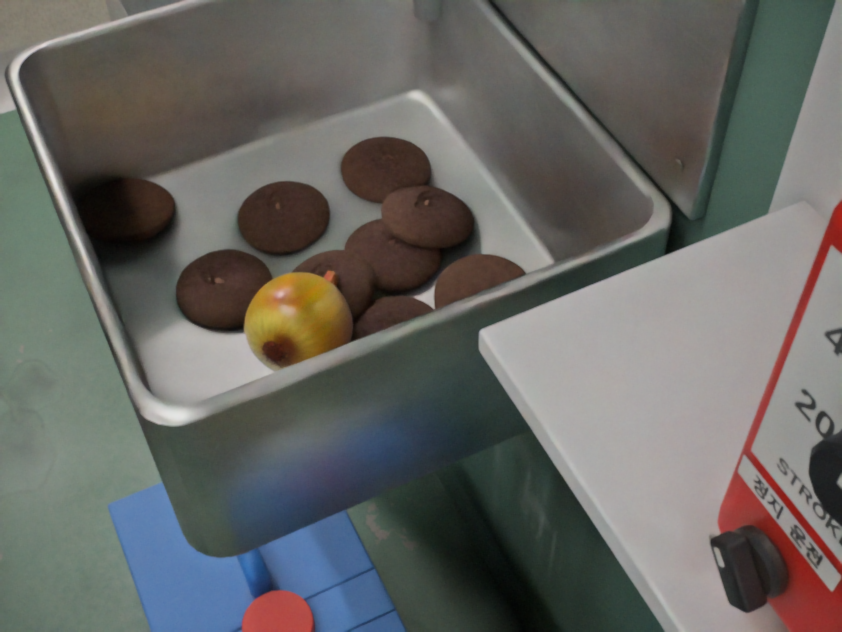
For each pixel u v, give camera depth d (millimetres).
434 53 917
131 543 1116
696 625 402
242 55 860
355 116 951
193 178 907
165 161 900
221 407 585
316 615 1064
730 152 614
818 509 342
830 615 360
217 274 820
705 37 580
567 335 488
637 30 638
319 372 600
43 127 812
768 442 355
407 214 834
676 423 458
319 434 642
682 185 653
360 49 908
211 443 601
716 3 561
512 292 631
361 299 793
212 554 695
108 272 844
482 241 856
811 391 322
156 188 881
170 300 825
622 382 471
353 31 892
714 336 486
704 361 477
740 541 371
